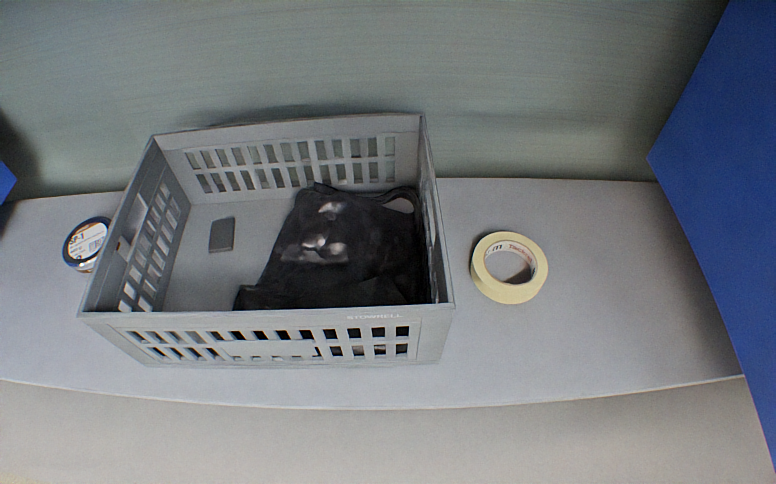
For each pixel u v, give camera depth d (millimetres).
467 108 696
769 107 358
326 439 651
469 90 664
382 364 503
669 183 569
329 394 501
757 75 368
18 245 648
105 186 836
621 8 519
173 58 591
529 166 813
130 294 585
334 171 630
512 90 661
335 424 666
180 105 671
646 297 567
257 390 503
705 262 492
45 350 527
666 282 581
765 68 354
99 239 557
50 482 581
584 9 527
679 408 650
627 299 566
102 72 596
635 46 570
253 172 621
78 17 506
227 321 385
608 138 740
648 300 564
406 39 586
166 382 507
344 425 665
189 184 631
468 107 694
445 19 557
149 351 461
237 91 656
